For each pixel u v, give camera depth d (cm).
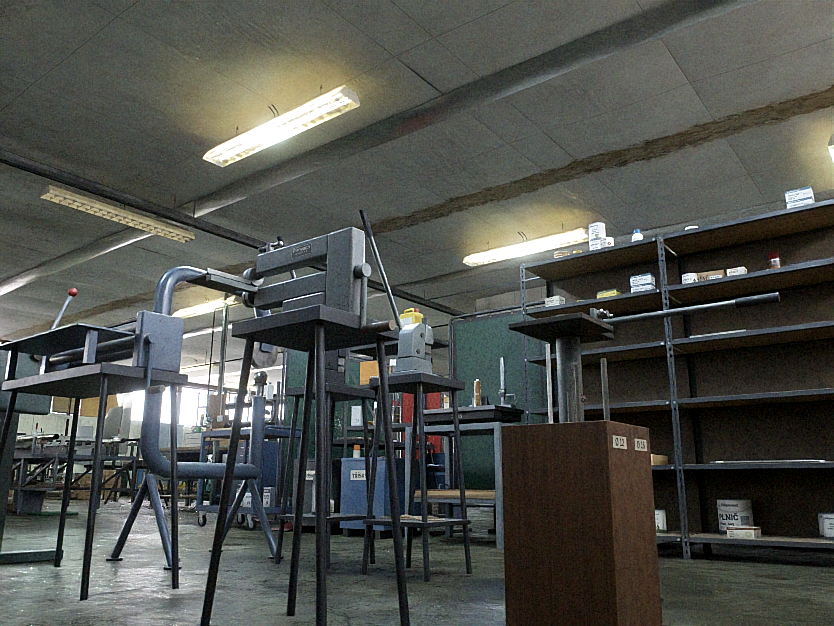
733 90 487.3
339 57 452.7
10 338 1366.0
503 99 504.1
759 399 361.2
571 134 552.7
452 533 496.2
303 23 418.7
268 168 615.6
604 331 241.2
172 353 263.5
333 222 744.0
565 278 477.6
